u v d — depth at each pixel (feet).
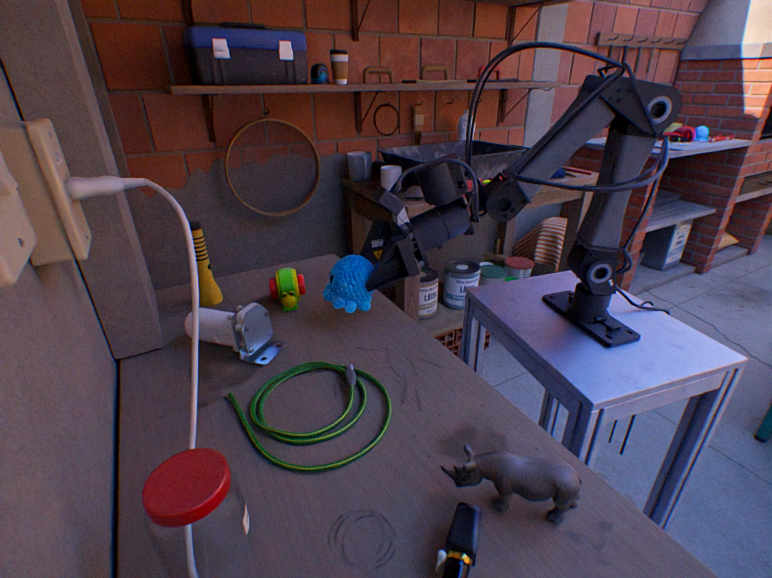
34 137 1.105
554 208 8.767
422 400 1.811
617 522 1.314
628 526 1.303
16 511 0.778
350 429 1.663
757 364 6.602
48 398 1.078
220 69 4.193
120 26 4.244
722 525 4.234
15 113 1.495
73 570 0.954
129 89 4.479
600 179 2.287
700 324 7.665
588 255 2.371
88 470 1.241
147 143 4.747
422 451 1.565
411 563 1.204
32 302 1.149
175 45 4.529
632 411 2.124
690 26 8.724
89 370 1.557
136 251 2.086
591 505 1.367
